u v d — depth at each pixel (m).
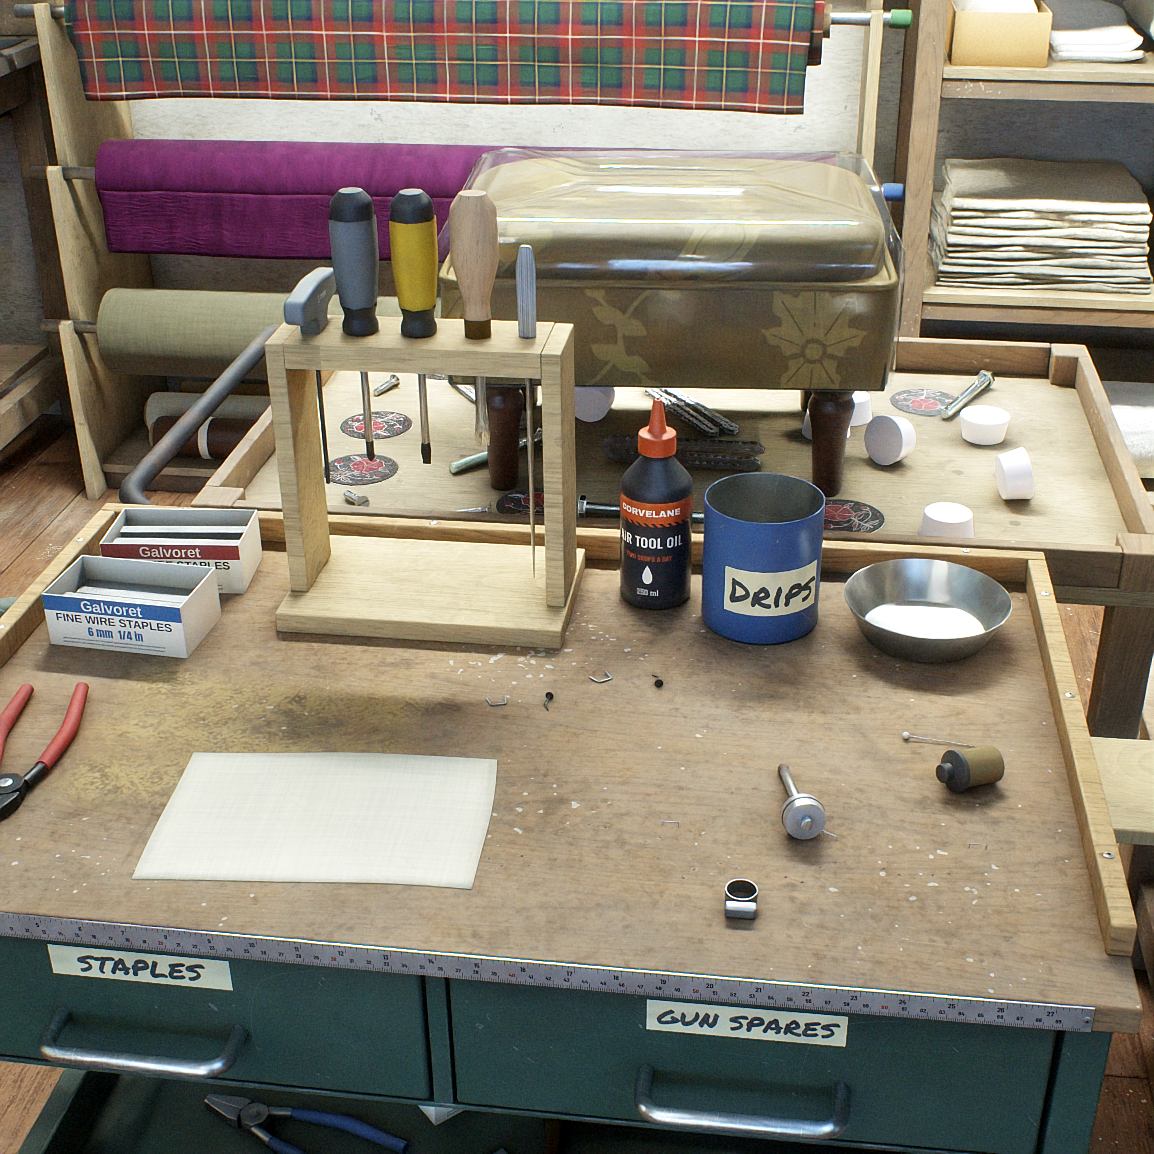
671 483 1.154
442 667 1.128
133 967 0.921
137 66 3.000
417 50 2.913
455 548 1.255
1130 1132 1.832
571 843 0.949
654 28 2.837
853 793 0.991
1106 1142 1.820
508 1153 1.230
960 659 1.130
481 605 1.174
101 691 1.104
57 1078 1.923
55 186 3.113
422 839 0.953
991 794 0.988
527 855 0.940
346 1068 0.936
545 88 2.913
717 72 2.859
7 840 0.956
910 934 0.875
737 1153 1.228
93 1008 0.942
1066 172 3.063
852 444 1.631
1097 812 0.934
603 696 1.092
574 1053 0.905
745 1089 0.900
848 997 0.841
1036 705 1.077
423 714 1.075
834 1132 0.860
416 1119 1.261
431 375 1.812
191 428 1.612
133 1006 0.937
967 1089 0.878
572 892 0.909
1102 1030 0.830
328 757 1.030
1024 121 3.181
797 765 1.018
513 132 3.333
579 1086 0.917
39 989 0.941
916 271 2.880
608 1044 0.898
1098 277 2.887
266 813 0.977
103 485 3.400
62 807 0.985
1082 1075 0.859
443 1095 0.938
